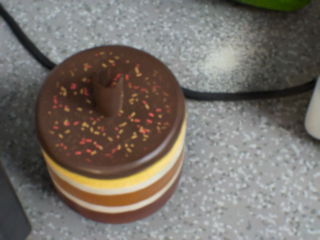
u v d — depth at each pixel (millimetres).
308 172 453
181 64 495
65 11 519
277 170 454
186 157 459
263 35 508
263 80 488
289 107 478
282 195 446
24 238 425
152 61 406
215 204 443
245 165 456
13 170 455
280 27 511
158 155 378
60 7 521
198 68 494
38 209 442
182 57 498
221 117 474
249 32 509
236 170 455
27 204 443
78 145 379
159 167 389
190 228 435
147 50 501
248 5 521
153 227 436
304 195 445
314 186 448
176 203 444
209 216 439
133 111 389
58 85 398
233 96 475
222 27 511
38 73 492
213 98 476
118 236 433
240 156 460
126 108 390
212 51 500
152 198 417
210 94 476
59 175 399
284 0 492
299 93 468
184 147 437
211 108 478
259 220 437
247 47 502
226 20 514
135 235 433
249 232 433
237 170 455
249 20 514
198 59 497
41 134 383
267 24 513
